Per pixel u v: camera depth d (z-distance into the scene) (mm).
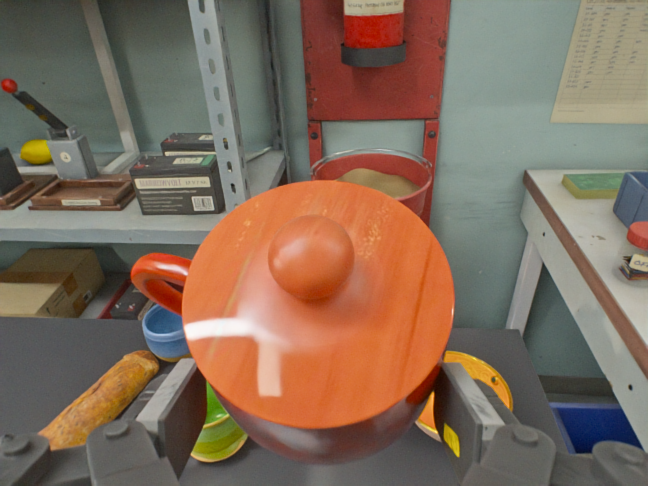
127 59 1016
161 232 787
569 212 872
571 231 814
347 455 134
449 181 1089
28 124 1137
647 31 865
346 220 138
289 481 491
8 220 847
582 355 1350
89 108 1093
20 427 568
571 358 1362
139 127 1106
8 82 764
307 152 1091
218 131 667
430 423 521
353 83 976
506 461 87
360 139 1057
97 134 1130
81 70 1043
